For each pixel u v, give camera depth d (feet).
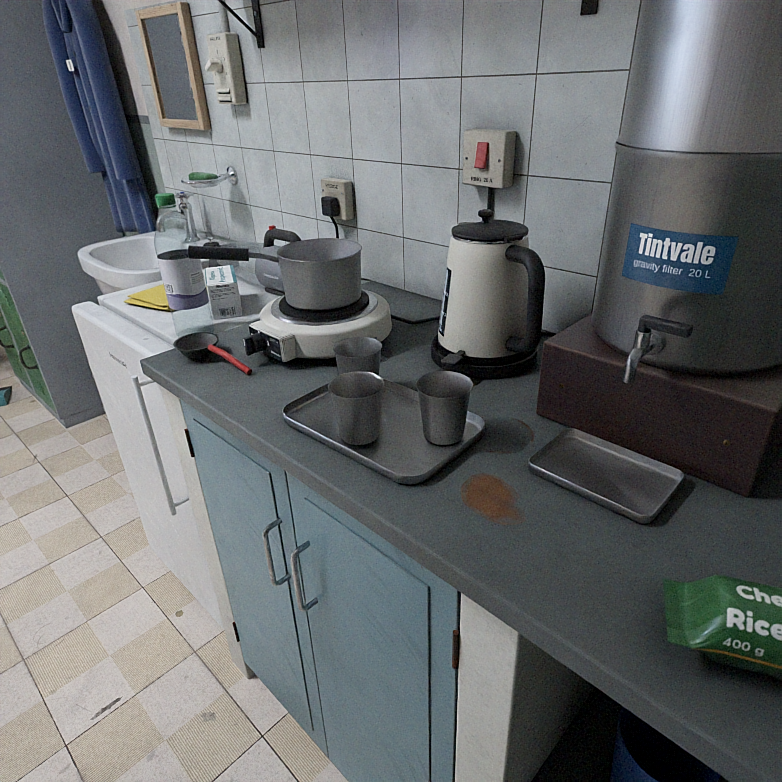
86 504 6.487
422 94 3.477
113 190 6.656
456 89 3.300
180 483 4.084
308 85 4.144
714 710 1.408
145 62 5.625
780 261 1.866
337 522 2.414
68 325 7.522
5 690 4.543
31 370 7.945
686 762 2.434
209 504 3.582
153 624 5.018
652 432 2.238
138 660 4.716
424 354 3.233
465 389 2.418
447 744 2.464
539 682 2.154
